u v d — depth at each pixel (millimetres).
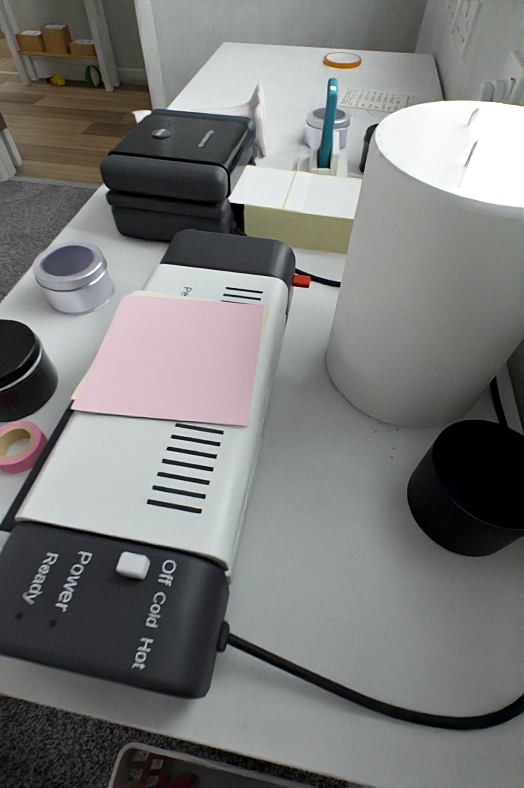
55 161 2279
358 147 708
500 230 211
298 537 304
